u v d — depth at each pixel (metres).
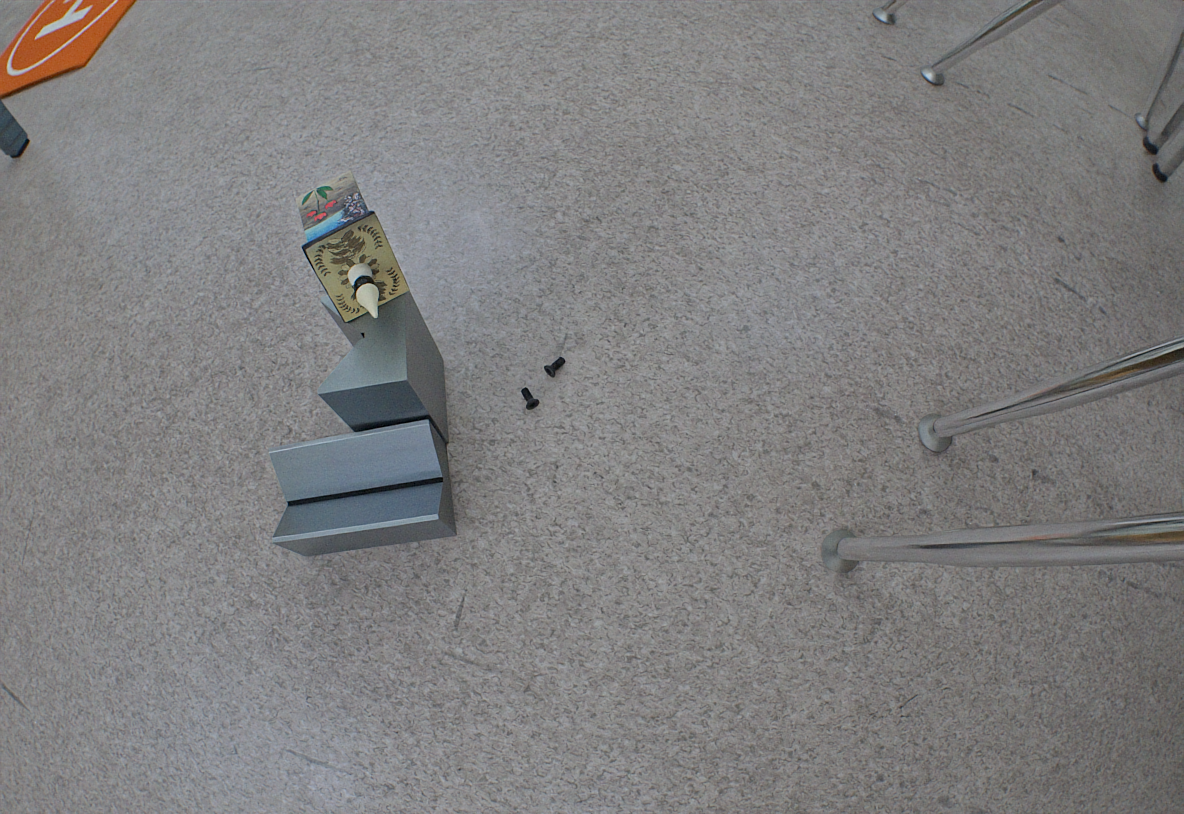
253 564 0.496
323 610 0.485
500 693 0.467
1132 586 0.475
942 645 0.470
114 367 0.554
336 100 0.651
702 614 0.484
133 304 0.576
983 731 0.445
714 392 0.537
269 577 0.493
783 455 0.521
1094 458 0.515
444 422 0.518
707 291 0.566
